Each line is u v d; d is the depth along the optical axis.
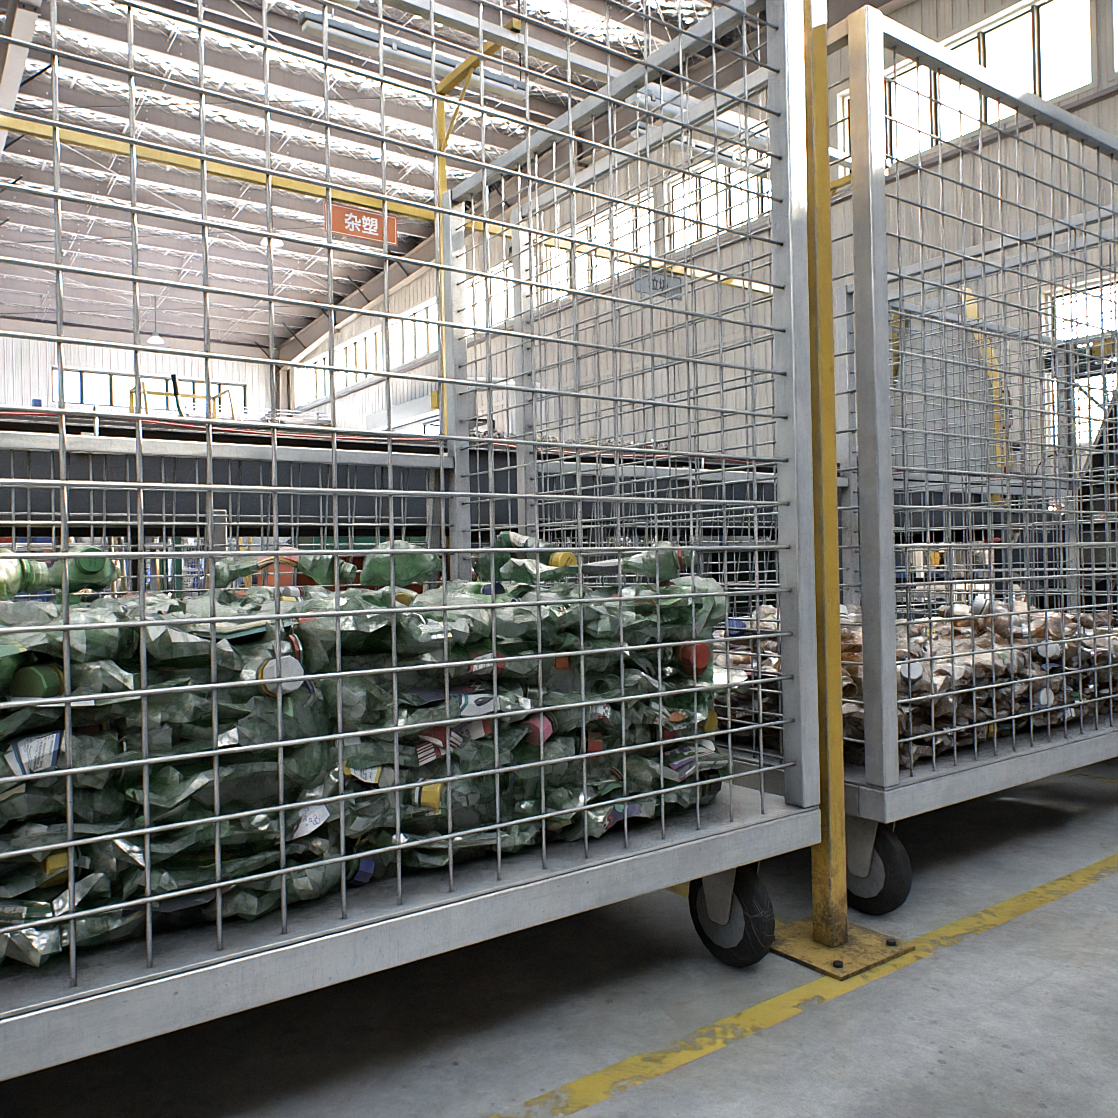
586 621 0.990
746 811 1.065
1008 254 12.031
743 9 1.056
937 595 6.497
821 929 1.145
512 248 1.807
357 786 0.840
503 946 1.175
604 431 18.739
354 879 0.827
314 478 2.842
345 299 27.980
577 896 0.882
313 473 2.841
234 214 22.118
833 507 1.146
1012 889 1.335
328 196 0.767
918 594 6.612
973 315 5.335
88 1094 0.862
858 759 1.325
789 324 1.075
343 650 0.903
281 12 14.975
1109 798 1.815
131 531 3.407
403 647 0.905
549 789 1.002
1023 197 11.850
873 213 1.160
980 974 1.067
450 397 1.708
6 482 0.628
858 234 1.174
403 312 25.683
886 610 1.163
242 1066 0.904
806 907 1.284
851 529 2.348
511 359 21.395
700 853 0.975
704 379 16.443
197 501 1.451
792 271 1.072
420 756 0.865
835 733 1.142
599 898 0.897
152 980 0.668
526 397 1.789
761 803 1.053
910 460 5.798
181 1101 0.847
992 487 2.731
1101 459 7.098
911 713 1.215
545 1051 0.920
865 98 1.163
